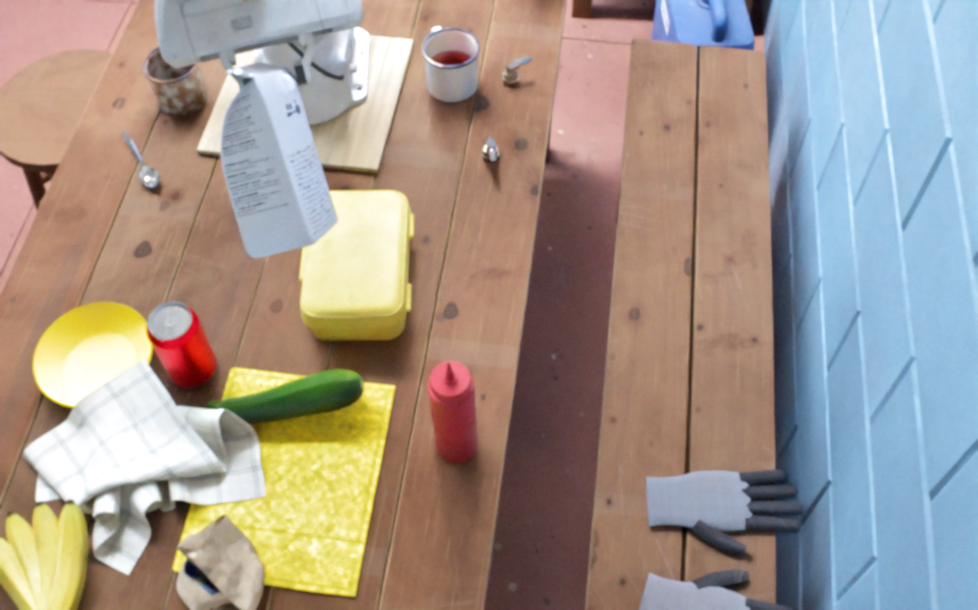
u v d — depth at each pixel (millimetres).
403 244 1368
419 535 1221
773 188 2417
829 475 1653
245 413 1264
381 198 1405
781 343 2142
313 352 1357
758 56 2101
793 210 2161
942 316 1217
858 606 1409
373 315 1309
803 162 2107
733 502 1545
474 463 1273
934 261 1264
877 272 1506
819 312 1838
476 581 1191
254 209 948
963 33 1228
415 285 1418
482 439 1292
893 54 1523
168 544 1209
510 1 1738
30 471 1256
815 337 1848
